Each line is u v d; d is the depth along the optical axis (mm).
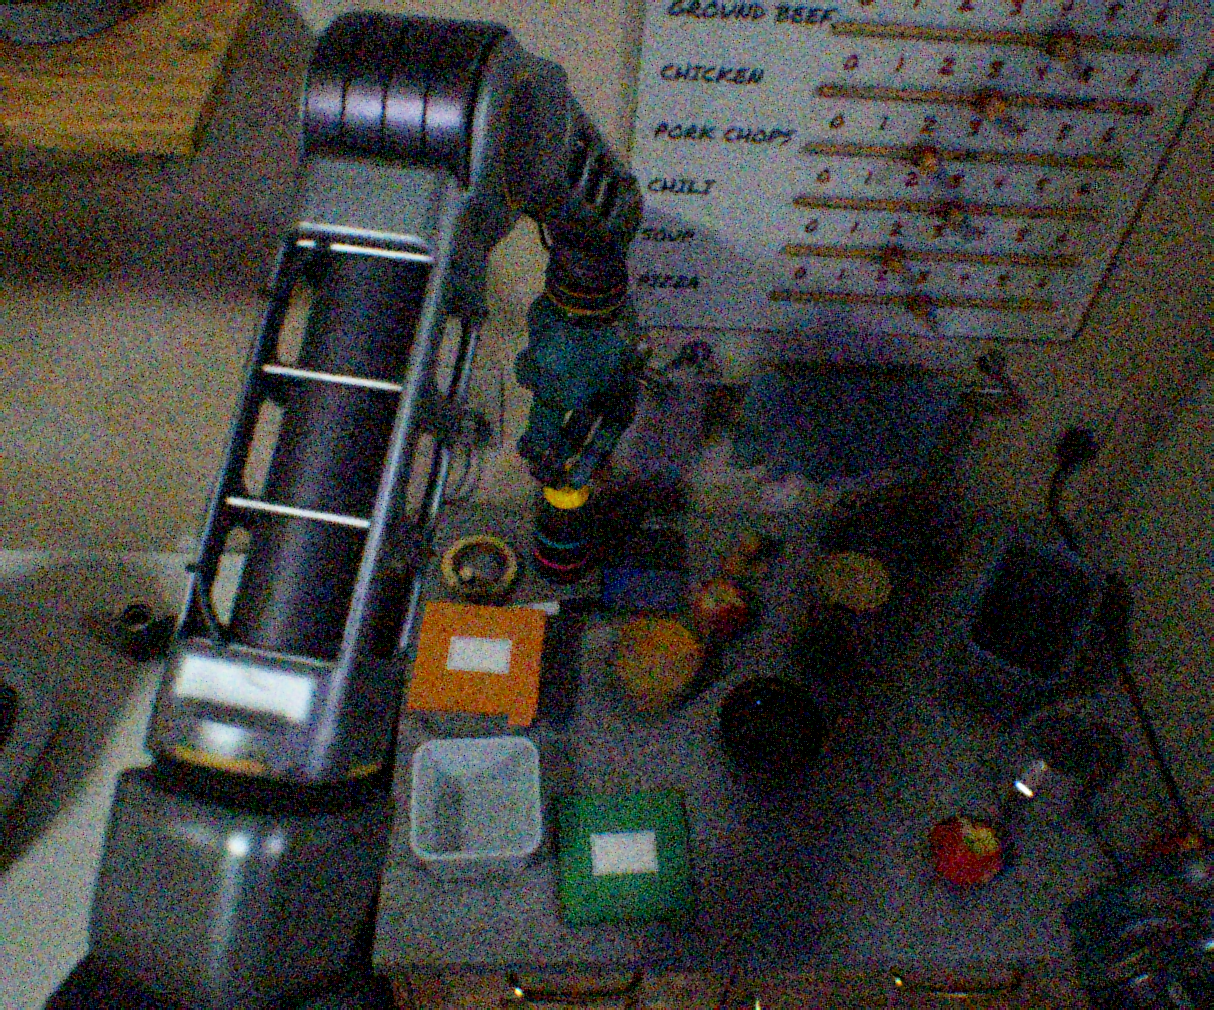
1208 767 1285
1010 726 1321
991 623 1421
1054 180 1141
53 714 1190
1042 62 1043
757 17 1000
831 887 1166
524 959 1092
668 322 1264
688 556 1464
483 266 564
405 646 536
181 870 453
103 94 796
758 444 1335
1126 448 1472
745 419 1305
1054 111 1082
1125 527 1477
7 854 1119
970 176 1133
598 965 1106
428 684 1194
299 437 507
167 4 900
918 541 1513
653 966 1114
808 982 1293
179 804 457
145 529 1524
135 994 463
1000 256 1205
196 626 495
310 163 527
